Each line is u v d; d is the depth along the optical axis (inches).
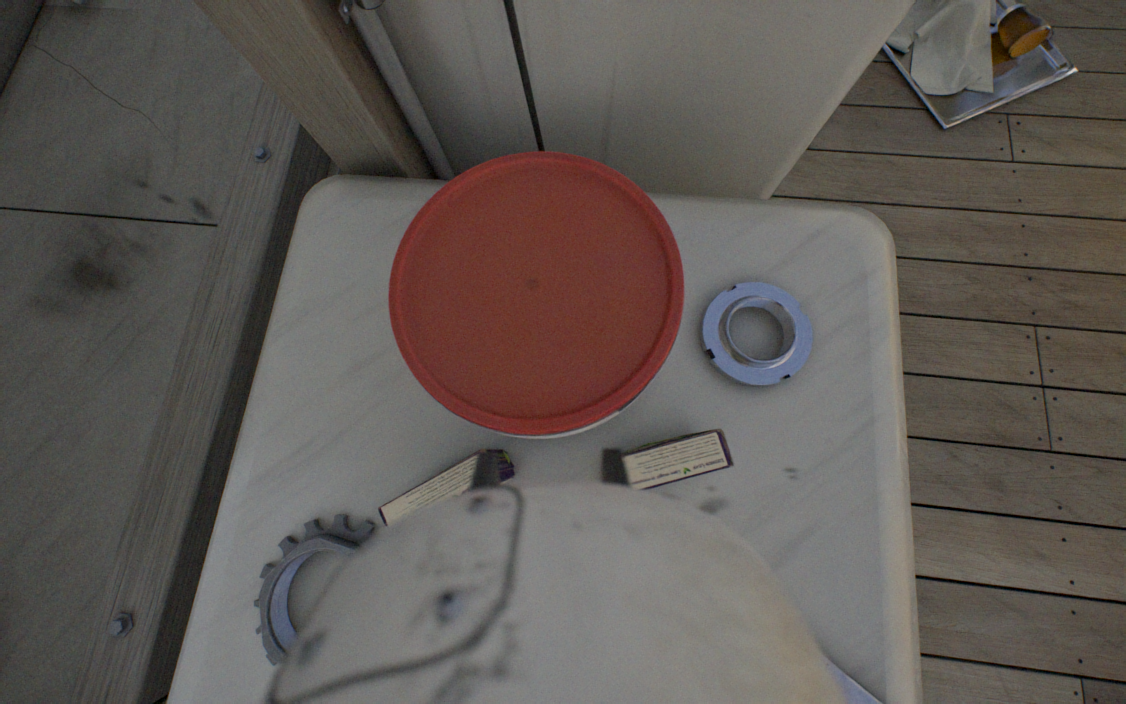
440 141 23.77
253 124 41.48
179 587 33.51
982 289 40.49
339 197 18.00
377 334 16.45
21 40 52.63
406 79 17.21
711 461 11.95
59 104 50.60
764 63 17.02
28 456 41.32
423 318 10.60
